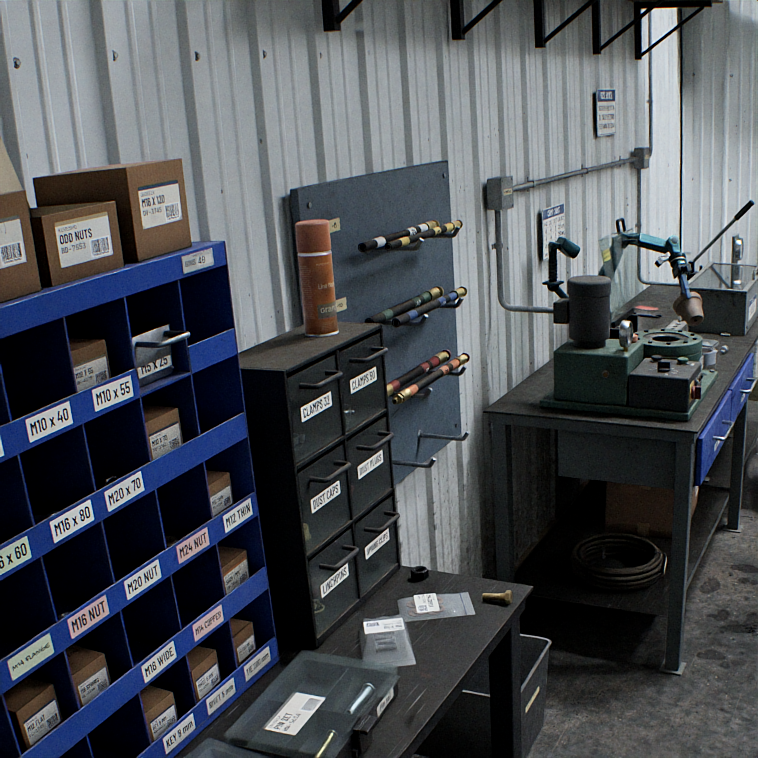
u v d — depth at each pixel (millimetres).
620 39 4206
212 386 1508
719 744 2962
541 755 2974
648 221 4990
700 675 3312
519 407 3220
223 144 1875
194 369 1376
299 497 1609
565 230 3833
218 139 1855
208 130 1827
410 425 2738
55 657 1233
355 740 1441
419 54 2541
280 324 2148
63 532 1189
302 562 1658
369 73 2327
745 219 5610
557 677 3357
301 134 2113
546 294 3731
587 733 3060
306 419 1594
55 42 1440
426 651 1702
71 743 1250
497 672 1932
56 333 1149
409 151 2557
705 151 5535
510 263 3301
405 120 2520
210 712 1531
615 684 3297
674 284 4786
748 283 4069
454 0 2600
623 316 3316
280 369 1520
